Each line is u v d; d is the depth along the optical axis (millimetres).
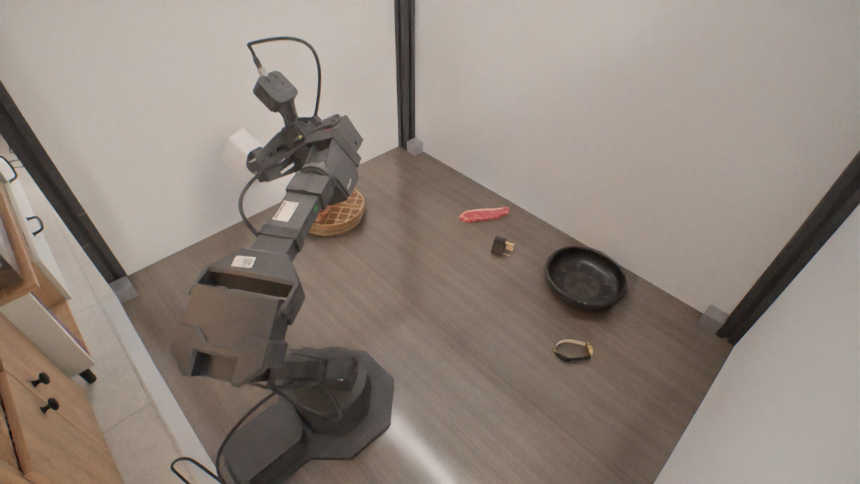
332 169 552
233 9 861
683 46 732
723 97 726
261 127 1039
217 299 407
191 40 836
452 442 737
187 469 1346
